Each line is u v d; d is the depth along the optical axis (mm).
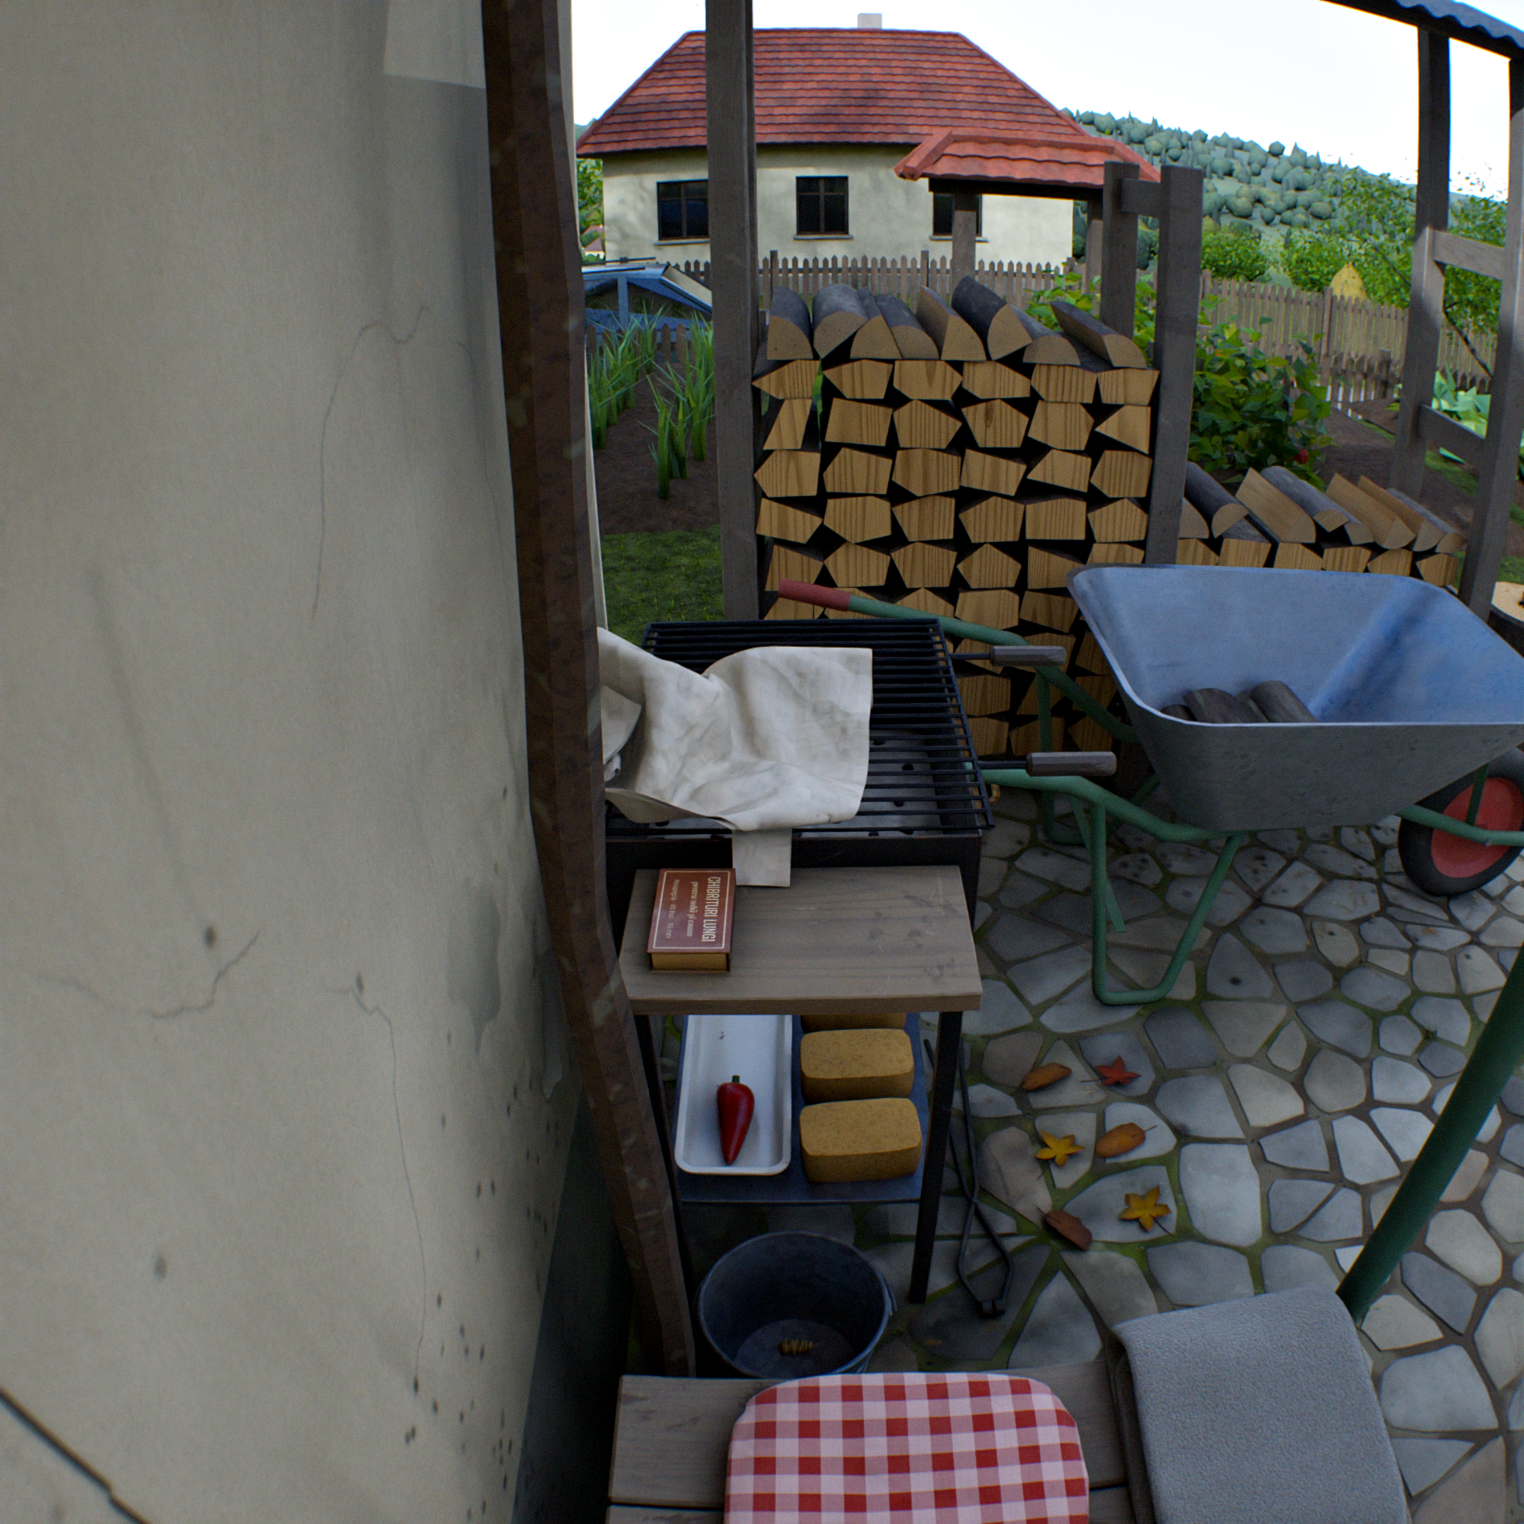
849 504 2118
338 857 562
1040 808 2453
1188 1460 704
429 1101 682
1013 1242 1467
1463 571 2232
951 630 2073
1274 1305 833
